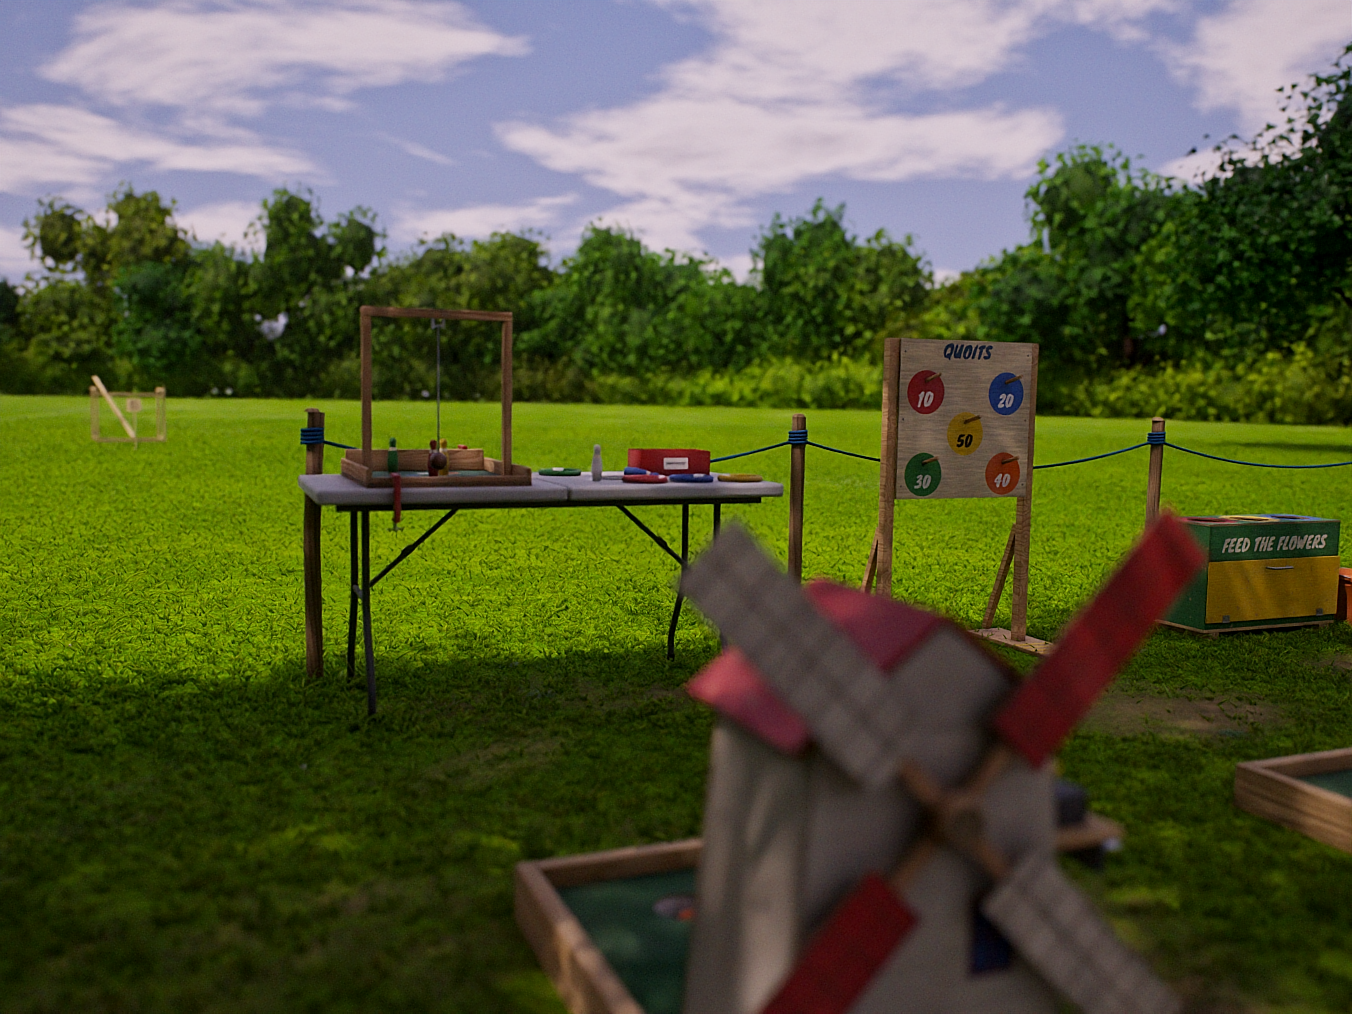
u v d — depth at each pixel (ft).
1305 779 9.668
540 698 12.690
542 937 6.770
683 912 7.071
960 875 4.670
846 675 4.226
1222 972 6.820
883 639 4.612
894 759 4.339
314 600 13.057
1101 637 4.662
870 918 4.365
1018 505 15.757
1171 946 7.136
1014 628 15.885
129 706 12.096
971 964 4.733
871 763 4.302
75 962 6.709
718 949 5.010
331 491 10.986
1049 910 4.691
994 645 15.841
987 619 16.462
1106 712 12.508
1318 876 8.238
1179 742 11.444
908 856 4.464
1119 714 12.437
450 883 7.874
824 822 4.404
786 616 4.110
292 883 7.831
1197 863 8.434
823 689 4.195
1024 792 4.754
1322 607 17.205
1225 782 10.255
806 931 4.418
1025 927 4.652
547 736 11.288
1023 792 4.752
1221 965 6.905
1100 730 11.817
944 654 4.541
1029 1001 4.867
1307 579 17.033
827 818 4.407
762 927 4.664
